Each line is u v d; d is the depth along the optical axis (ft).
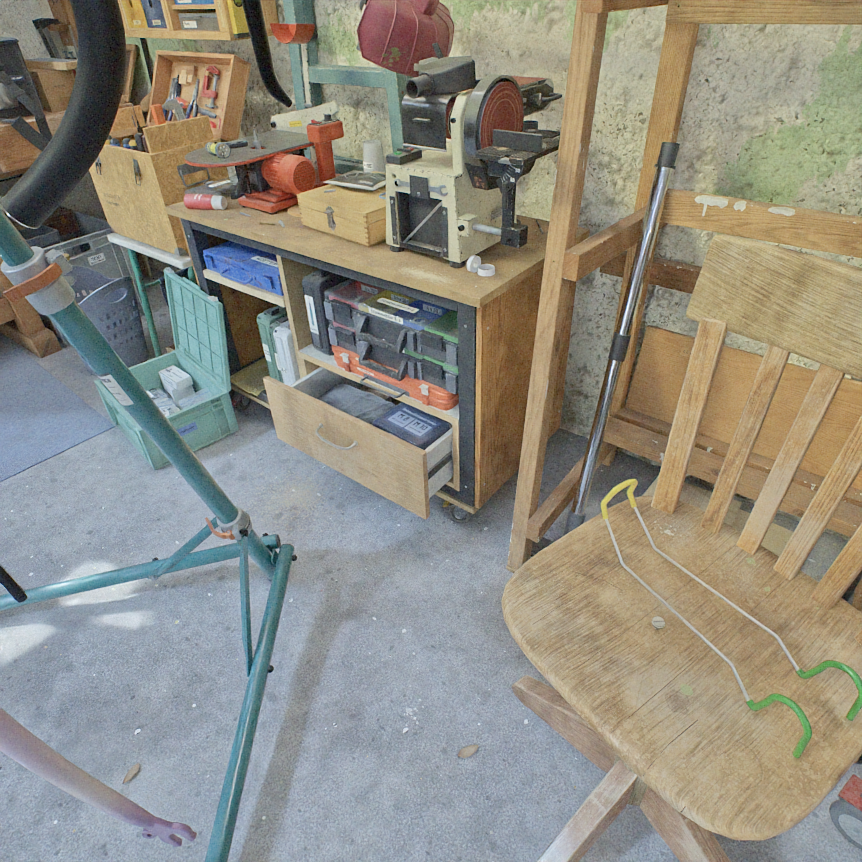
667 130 4.288
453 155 3.975
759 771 2.075
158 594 5.048
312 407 5.232
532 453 4.564
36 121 7.371
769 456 5.044
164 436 3.609
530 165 4.269
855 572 2.451
